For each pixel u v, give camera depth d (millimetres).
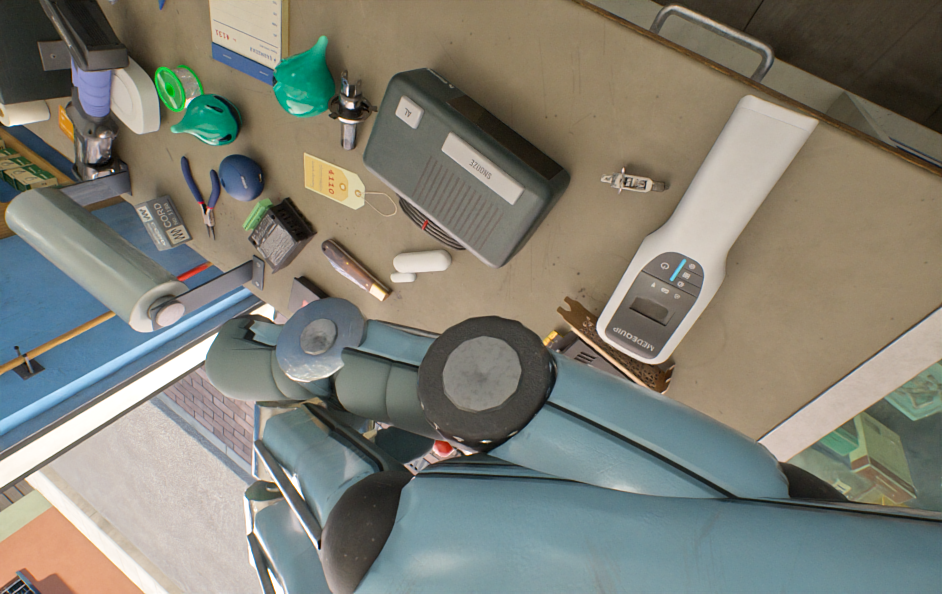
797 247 364
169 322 630
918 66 946
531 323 520
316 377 88
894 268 340
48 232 625
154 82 641
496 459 71
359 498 67
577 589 51
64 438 1705
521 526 57
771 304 392
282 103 471
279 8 478
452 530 59
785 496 59
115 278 601
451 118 384
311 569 90
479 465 69
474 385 77
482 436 73
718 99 345
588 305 475
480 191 398
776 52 1040
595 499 58
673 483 59
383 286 596
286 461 96
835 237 349
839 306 368
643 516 55
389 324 101
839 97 935
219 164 654
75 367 1631
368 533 63
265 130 581
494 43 403
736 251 386
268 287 733
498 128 403
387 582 58
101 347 1711
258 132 589
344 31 467
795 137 285
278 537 103
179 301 630
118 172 760
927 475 803
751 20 1036
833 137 323
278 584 96
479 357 80
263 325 102
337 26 468
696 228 334
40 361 1609
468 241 427
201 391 3420
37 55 667
